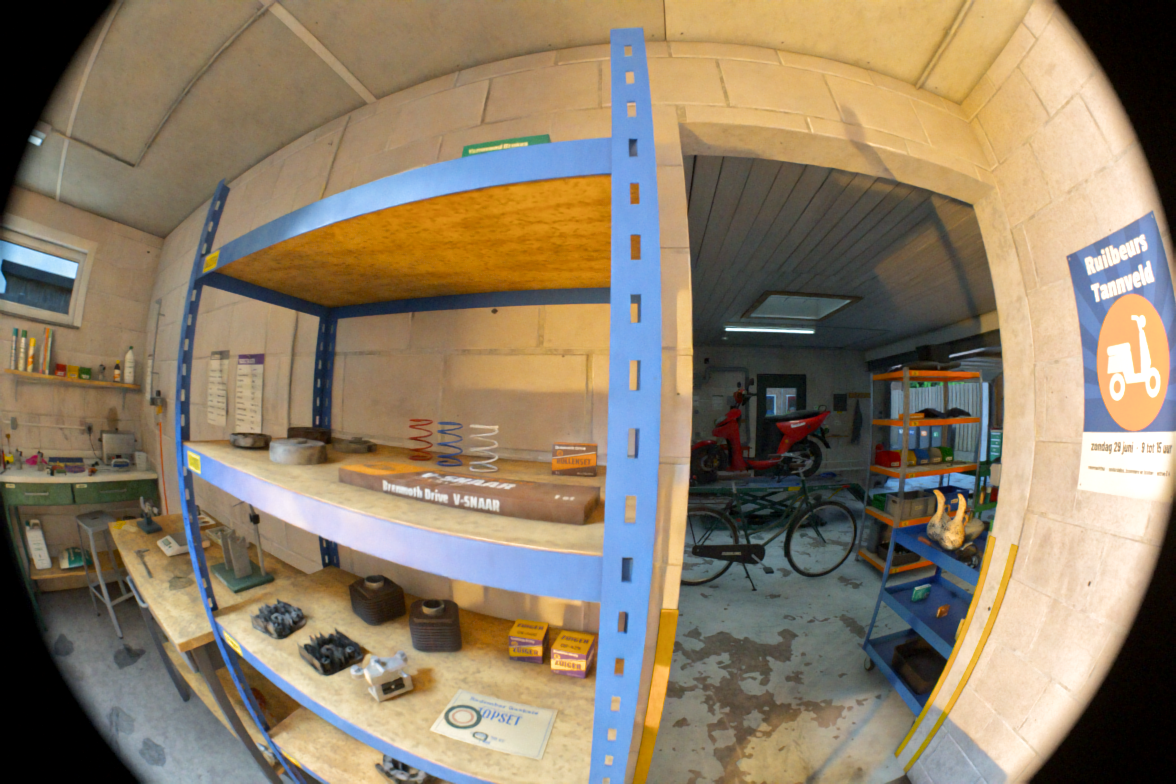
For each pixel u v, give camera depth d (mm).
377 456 642
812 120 690
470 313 802
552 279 697
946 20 298
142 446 1276
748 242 2142
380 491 399
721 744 986
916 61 519
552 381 756
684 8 641
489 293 786
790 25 608
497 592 743
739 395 4226
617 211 288
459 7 633
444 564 296
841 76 680
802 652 1556
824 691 1161
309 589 661
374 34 659
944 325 3306
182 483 407
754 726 1057
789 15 573
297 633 480
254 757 306
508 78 855
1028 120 289
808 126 697
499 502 365
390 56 768
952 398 6886
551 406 753
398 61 798
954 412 2281
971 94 491
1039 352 487
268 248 456
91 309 811
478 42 780
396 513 331
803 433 3983
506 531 317
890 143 643
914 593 1155
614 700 464
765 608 2168
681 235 732
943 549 1037
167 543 600
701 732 1088
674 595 676
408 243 512
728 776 784
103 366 926
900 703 832
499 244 533
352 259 554
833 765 654
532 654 568
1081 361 309
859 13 463
